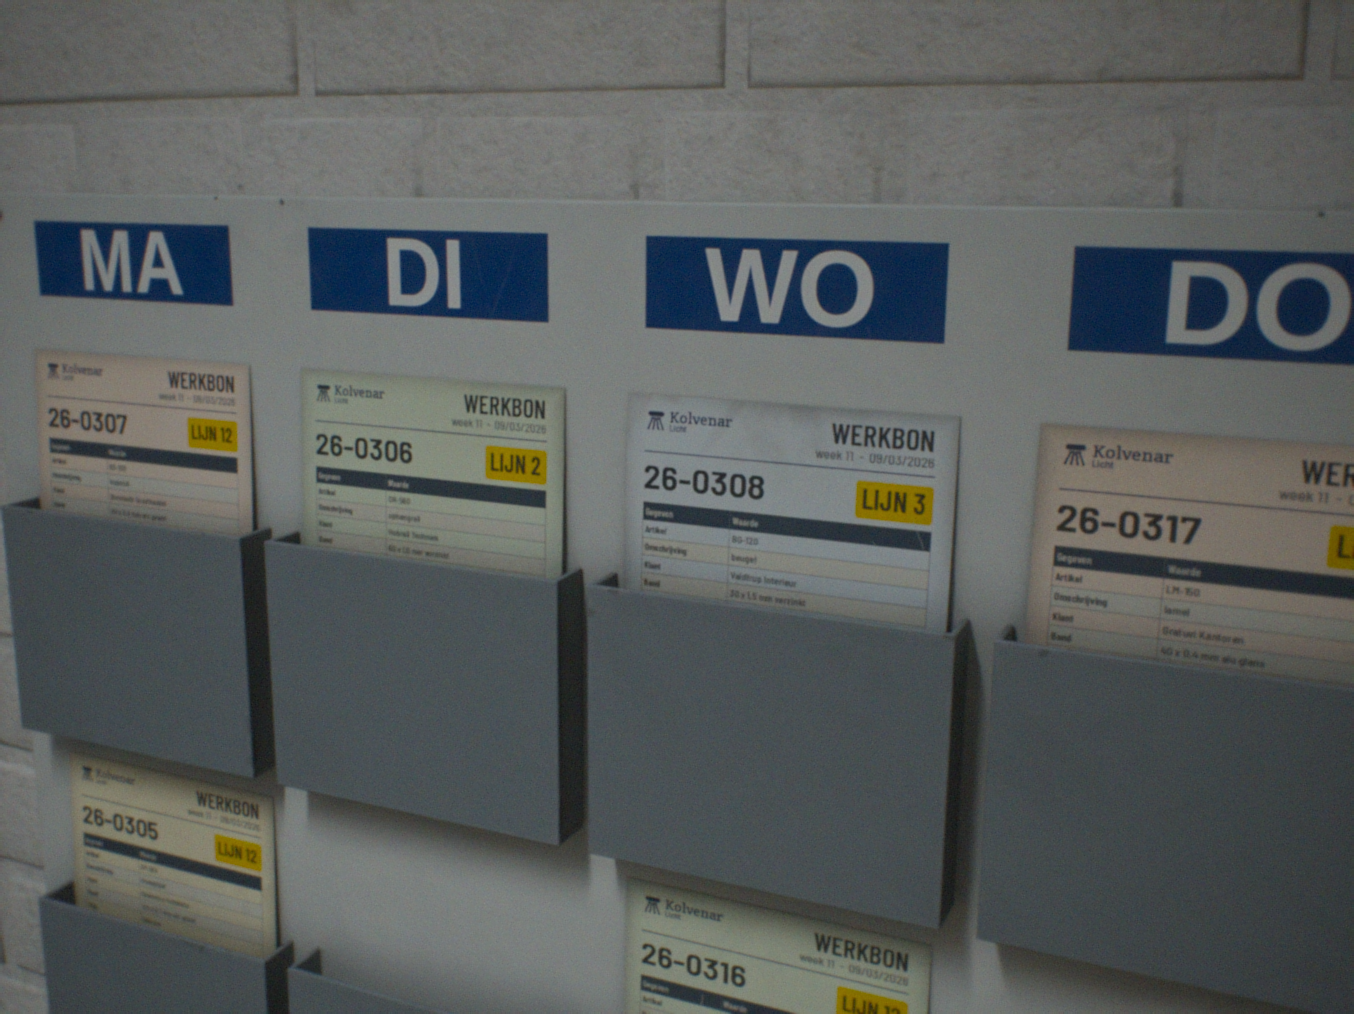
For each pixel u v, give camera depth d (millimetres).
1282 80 522
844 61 583
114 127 748
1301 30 514
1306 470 532
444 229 667
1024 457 575
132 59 734
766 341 611
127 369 764
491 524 683
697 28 608
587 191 644
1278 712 530
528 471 670
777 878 632
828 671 602
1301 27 514
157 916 831
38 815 879
